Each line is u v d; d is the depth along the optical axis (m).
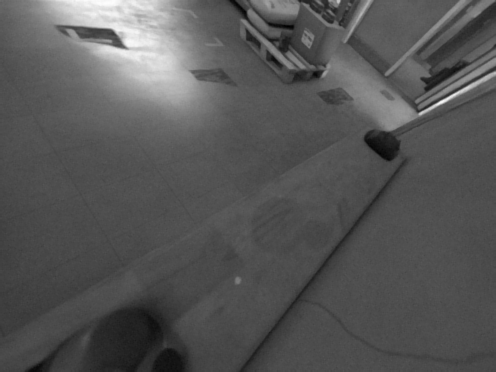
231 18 1.461
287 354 0.181
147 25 1.012
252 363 0.196
